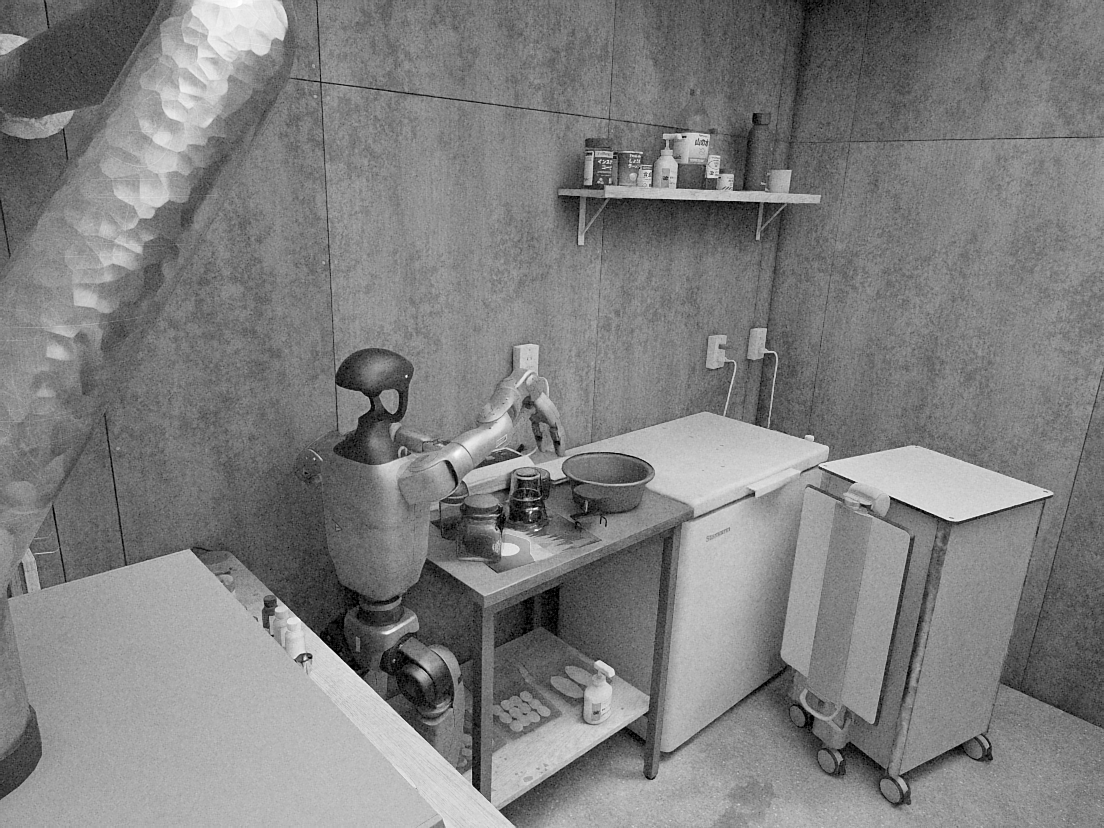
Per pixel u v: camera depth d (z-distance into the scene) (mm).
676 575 1972
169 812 537
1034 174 2308
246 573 1613
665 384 2700
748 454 2323
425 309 1927
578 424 2433
